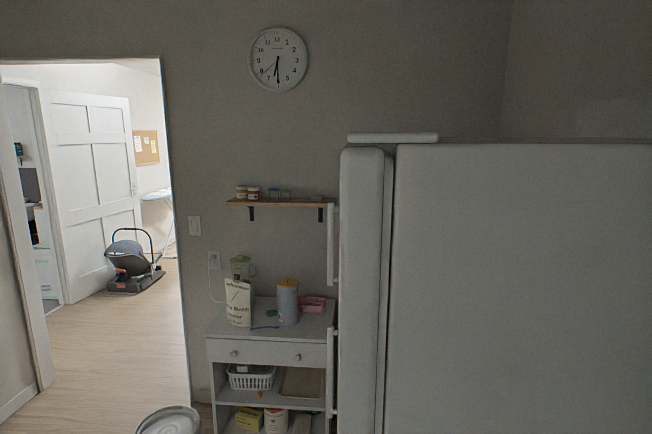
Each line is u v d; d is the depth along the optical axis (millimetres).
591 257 413
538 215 408
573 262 416
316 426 1933
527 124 1510
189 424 1816
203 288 2130
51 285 3658
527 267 422
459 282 433
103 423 2128
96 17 1849
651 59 882
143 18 1831
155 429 1785
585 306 426
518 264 422
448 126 1819
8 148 2117
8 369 2176
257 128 1902
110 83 4147
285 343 1665
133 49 1868
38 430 2077
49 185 3342
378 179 416
